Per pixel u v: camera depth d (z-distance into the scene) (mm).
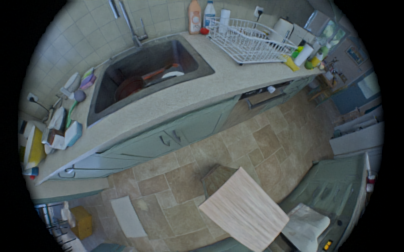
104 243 471
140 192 888
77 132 186
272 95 630
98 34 217
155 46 398
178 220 796
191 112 385
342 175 356
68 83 244
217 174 740
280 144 1126
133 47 400
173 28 405
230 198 378
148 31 360
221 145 1119
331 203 277
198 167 1028
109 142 216
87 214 591
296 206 515
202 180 913
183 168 1018
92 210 670
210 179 763
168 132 450
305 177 904
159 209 832
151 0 210
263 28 519
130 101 245
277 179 957
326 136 1178
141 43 371
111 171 679
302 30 295
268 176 978
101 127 218
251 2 303
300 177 938
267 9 343
